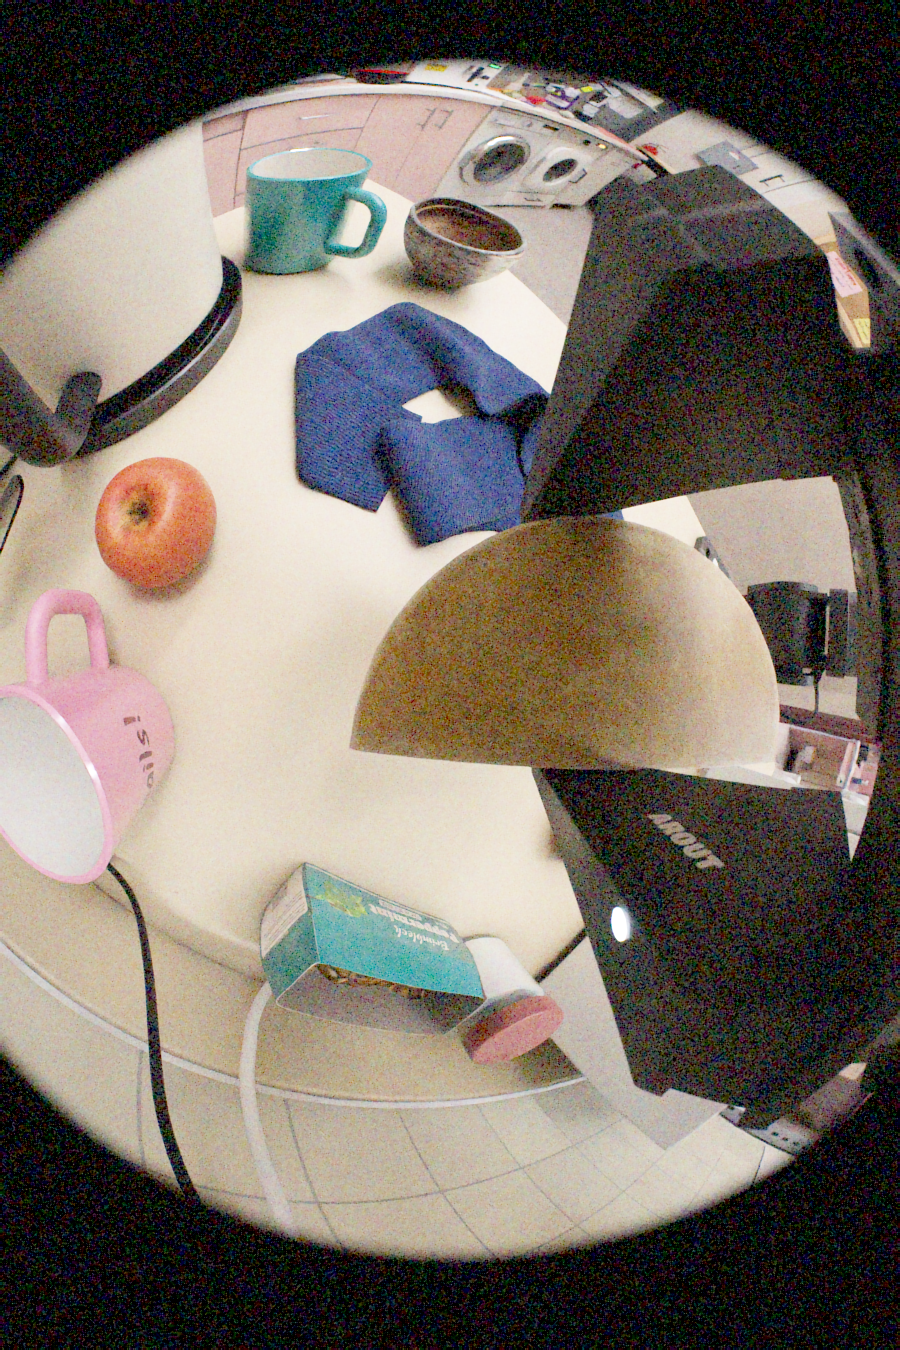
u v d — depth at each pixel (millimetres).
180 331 103
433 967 177
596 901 51
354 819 215
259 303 146
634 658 89
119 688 123
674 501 305
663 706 89
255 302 144
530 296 222
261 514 176
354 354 170
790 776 298
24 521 106
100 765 84
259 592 181
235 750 183
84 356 63
